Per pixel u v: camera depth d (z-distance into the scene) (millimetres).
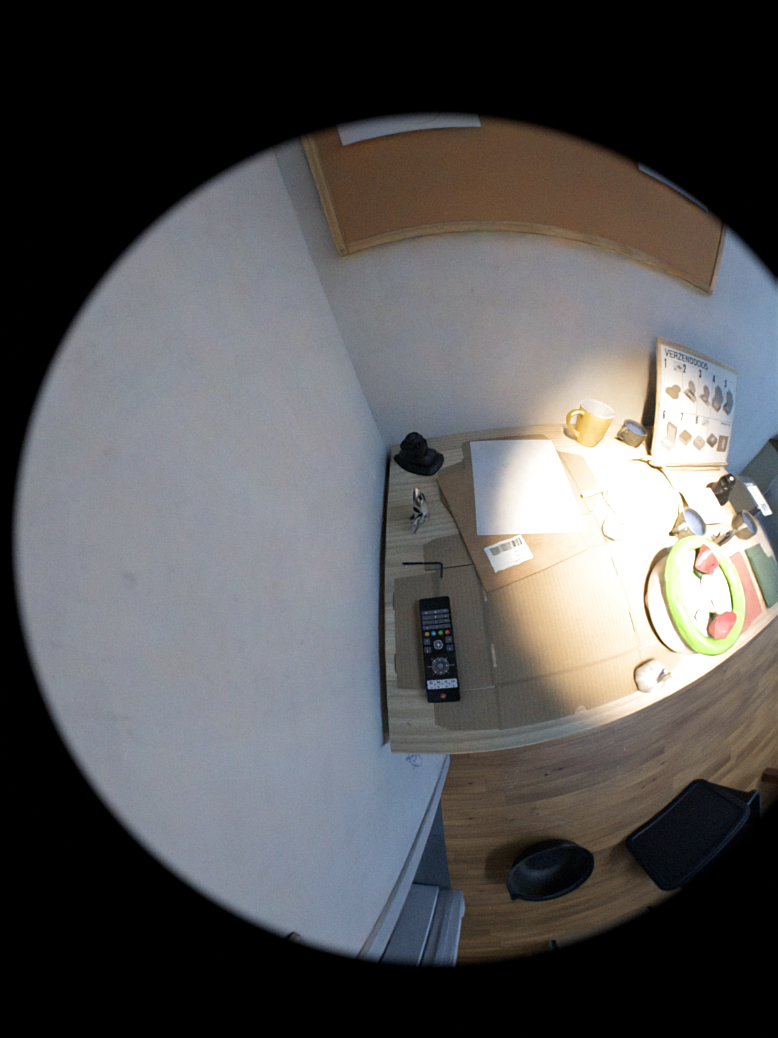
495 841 492
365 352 377
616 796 484
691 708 579
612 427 536
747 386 260
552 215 121
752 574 253
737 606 180
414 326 341
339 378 338
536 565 380
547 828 484
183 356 70
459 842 511
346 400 368
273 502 186
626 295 225
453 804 635
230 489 135
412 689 320
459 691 295
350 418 385
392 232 167
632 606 315
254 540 158
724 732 404
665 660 254
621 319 278
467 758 751
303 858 62
